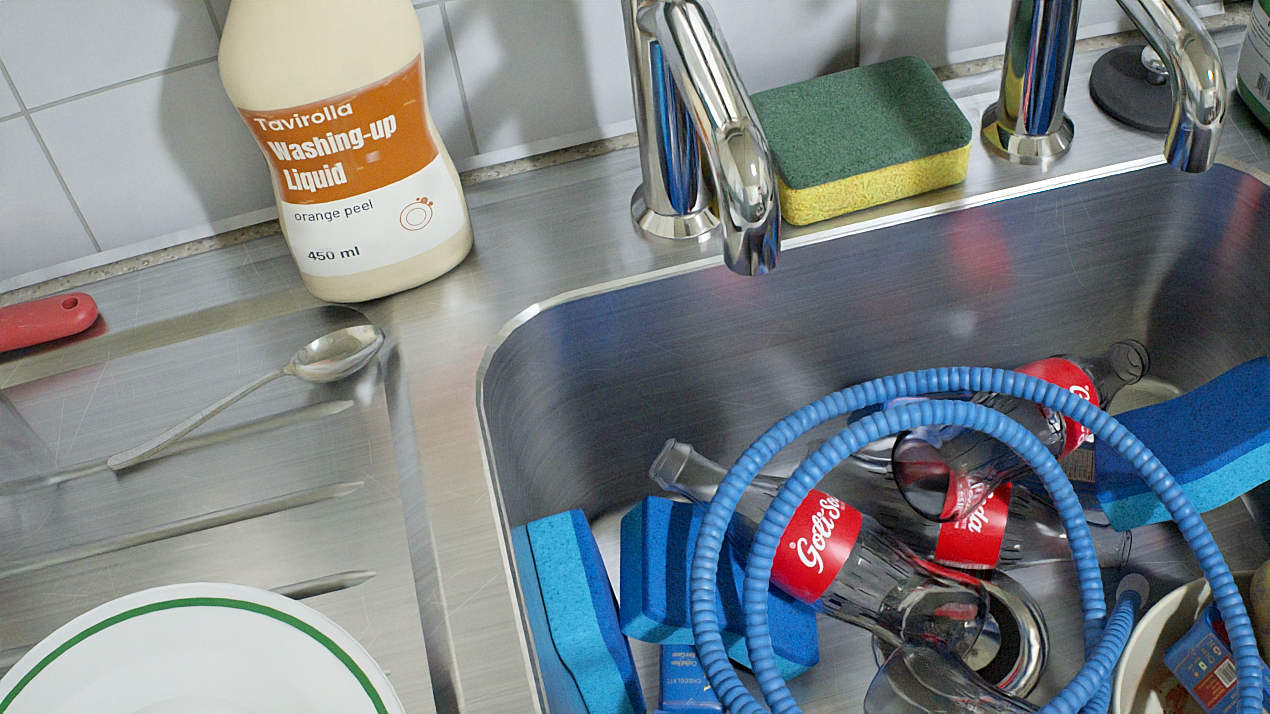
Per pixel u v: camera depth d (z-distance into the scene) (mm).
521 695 471
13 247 612
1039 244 639
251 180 622
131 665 479
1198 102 453
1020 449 597
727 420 679
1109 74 646
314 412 568
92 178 595
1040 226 630
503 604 496
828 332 649
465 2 576
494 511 523
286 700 469
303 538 529
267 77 493
